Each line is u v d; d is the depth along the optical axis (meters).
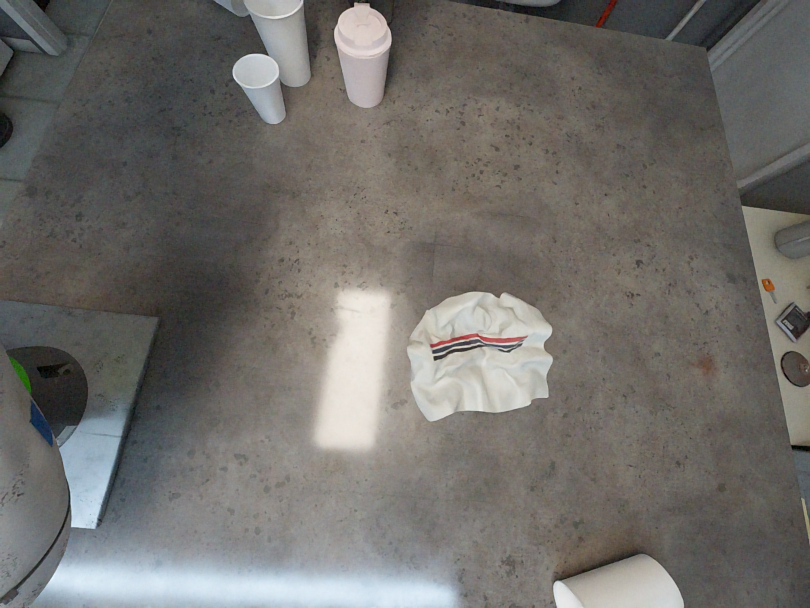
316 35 0.645
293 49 0.531
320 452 0.447
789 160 0.987
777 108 1.085
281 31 0.495
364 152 0.581
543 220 0.577
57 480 0.225
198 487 0.422
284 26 0.489
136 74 0.584
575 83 0.672
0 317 0.446
